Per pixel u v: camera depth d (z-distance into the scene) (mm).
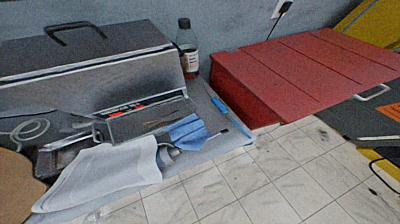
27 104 428
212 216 894
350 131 1128
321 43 544
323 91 381
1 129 384
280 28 586
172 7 336
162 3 319
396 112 828
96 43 212
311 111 339
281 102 358
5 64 179
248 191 979
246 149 1167
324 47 525
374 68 444
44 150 329
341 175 1039
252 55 489
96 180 254
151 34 229
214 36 483
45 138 366
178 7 341
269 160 1110
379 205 925
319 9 564
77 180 263
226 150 344
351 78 410
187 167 319
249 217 890
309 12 558
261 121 445
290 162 1100
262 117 425
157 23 359
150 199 953
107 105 297
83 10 276
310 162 1099
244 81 408
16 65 178
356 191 975
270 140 1216
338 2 568
